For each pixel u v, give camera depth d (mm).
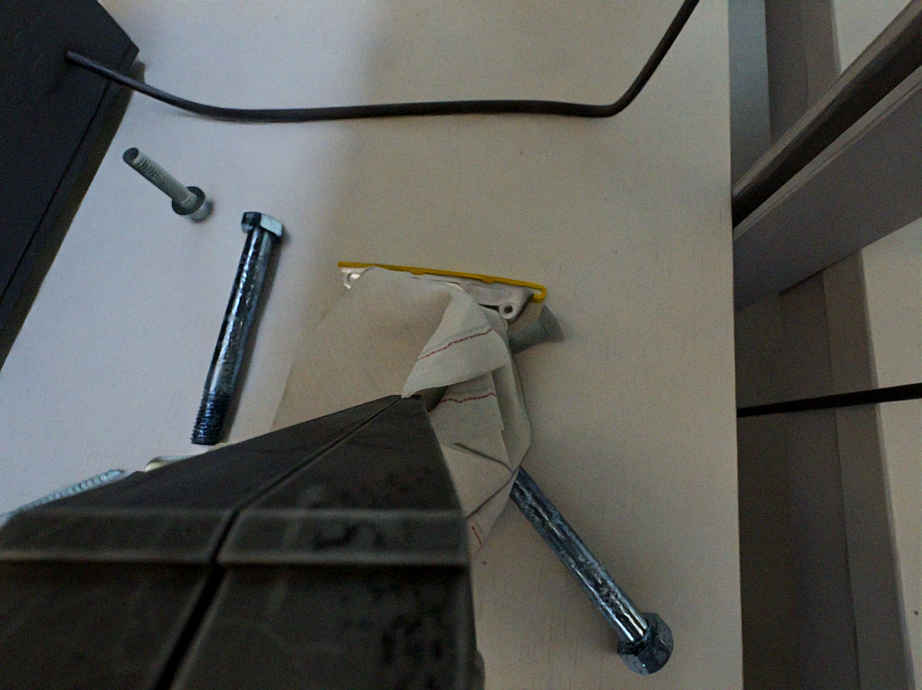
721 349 208
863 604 189
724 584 179
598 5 281
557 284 225
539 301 218
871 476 194
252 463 55
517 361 214
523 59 272
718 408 200
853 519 200
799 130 185
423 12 291
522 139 254
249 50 292
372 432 74
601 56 268
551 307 221
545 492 195
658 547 185
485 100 255
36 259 243
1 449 220
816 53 275
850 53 255
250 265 222
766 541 649
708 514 187
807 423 245
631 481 193
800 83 297
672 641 160
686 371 206
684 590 179
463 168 251
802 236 213
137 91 261
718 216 229
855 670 195
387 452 60
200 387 222
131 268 247
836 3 267
